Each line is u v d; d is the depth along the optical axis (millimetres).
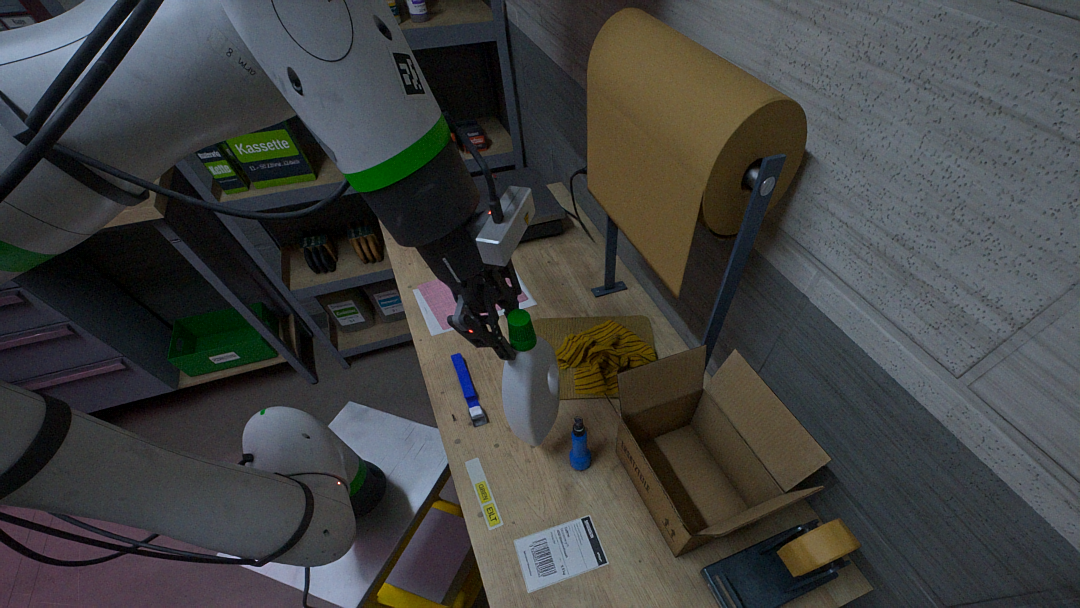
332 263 1742
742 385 653
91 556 1574
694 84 475
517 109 1512
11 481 306
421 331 968
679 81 490
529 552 691
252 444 613
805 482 739
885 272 473
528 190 371
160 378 1720
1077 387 355
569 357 896
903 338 483
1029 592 451
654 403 699
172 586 1520
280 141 1327
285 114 355
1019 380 392
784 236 591
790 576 650
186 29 288
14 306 1328
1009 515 442
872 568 660
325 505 575
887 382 520
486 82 1651
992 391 416
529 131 1473
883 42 397
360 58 256
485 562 682
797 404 687
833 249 524
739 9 528
